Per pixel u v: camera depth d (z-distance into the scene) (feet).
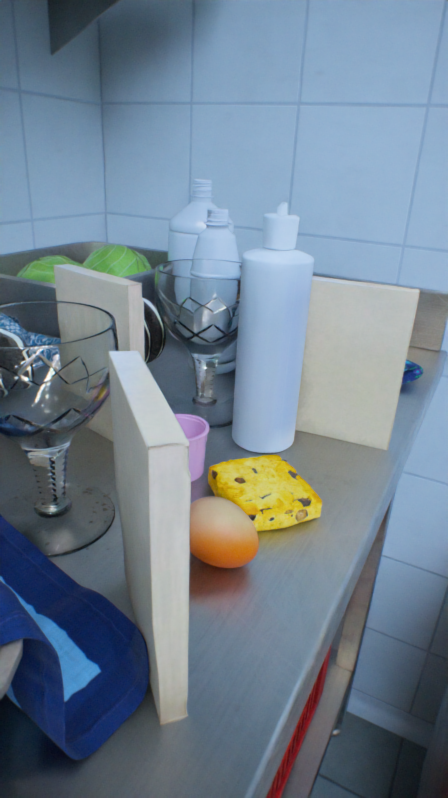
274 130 2.850
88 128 3.228
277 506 1.298
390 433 1.676
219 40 2.815
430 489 3.160
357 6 2.469
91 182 3.361
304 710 2.745
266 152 2.912
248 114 2.884
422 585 3.418
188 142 3.101
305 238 2.980
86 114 3.187
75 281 1.533
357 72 2.568
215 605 1.081
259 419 1.592
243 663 0.958
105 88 3.226
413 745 3.767
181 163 3.169
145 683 0.877
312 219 2.924
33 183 2.961
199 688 0.908
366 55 2.524
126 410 0.774
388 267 2.826
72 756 0.751
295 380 1.574
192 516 1.144
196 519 1.134
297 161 2.852
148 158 3.259
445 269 2.698
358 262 2.890
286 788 2.807
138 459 0.708
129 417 0.751
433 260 2.710
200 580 1.143
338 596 1.121
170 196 3.281
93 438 1.684
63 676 0.909
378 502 1.440
